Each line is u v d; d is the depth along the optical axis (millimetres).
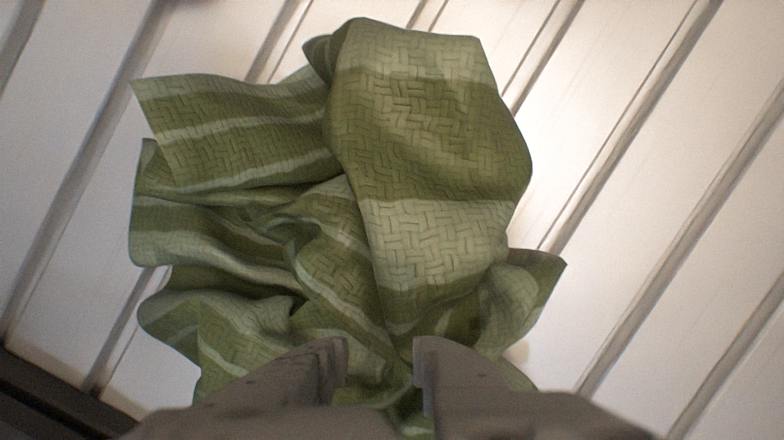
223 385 171
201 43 227
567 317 240
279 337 172
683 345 241
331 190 170
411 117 153
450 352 100
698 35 223
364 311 166
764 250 234
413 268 137
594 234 235
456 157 156
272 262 211
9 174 237
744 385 243
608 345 254
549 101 227
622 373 243
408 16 224
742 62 223
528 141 230
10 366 239
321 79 222
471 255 137
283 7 225
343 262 163
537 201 233
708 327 240
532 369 244
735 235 234
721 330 240
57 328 246
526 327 177
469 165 157
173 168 163
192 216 202
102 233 240
